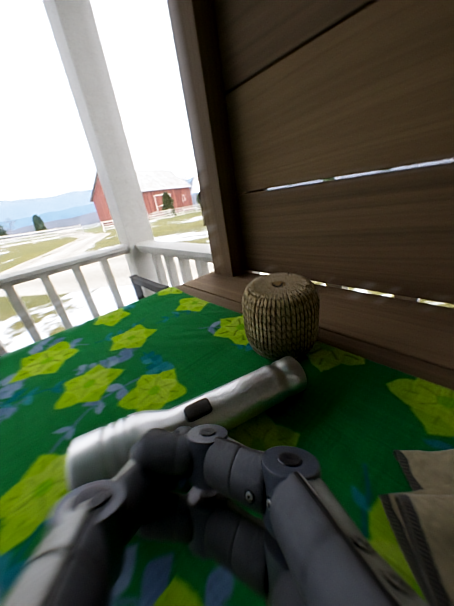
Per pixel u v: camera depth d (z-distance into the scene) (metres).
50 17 0.829
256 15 0.309
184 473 0.084
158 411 0.152
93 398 0.224
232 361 0.243
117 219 1.098
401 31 0.222
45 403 0.228
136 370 0.253
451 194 0.240
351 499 0.124
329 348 0.238
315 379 0.203
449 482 0.117
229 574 0.106
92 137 0.954
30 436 0.194
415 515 0.100
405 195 0.268
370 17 0.233
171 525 0.082
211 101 0.378
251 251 0.485
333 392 0.188
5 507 0.146
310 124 0.313
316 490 0.059
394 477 0.130
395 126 0.252
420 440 0.145
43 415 0.214
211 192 0.446
